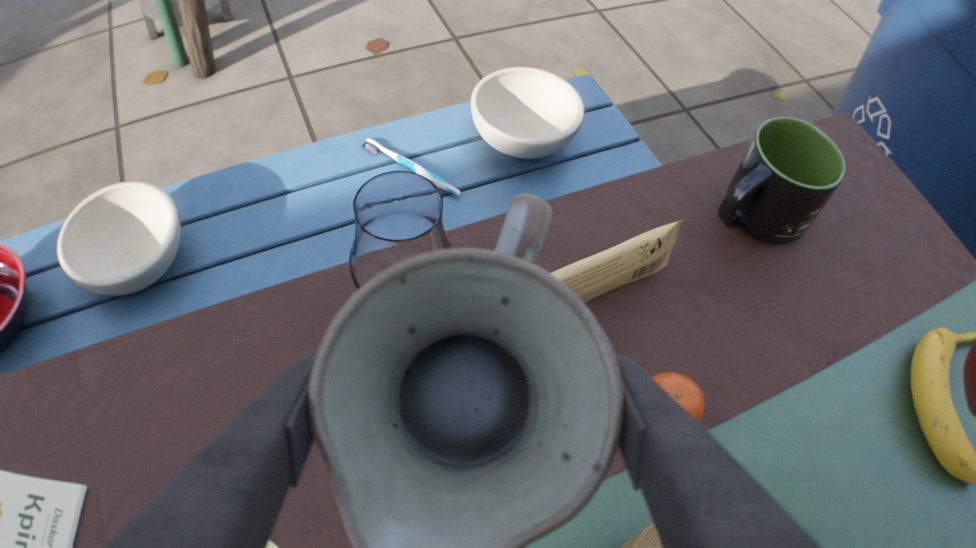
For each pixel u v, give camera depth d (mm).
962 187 1026
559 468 146
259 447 116
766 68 1996
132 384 505
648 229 631
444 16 2009
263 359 528
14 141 1622
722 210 594
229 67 1821
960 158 1000
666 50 1996
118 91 1747
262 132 1681
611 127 1141
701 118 1829
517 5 2069
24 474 451
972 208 1035
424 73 1848
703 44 2034
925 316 598
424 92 1802
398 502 145
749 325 578
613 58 1949
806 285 607
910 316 596
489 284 151
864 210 670
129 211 923
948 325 594
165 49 1858
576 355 148
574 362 149
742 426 523
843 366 561
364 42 1912
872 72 1167
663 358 554
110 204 907
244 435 120
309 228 975
